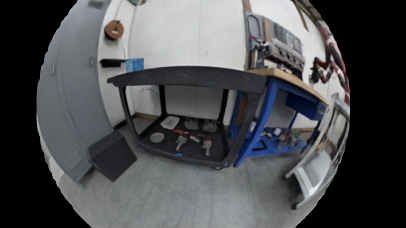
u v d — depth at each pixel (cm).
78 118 22.0
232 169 58.9
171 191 40.3
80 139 21.2
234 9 47.6
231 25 60.2
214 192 40.3
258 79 25.0
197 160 50.0
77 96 20.6
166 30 75.2
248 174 50.1
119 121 101.4
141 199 27.8
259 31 51.4
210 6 52.1
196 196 37.9
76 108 20.3
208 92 98.8
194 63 88.4
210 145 66.3
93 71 31.5
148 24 72.1
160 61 93.8
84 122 27.7
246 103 93.8
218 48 76.2
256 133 42.0
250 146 46.8
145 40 83.6
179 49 84.2
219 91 95.6
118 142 43.6
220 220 17.8
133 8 51.3
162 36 79.3
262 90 26.1
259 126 40.0
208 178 52.8
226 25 61.6
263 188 31.8
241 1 37.1
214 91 96.8
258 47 37.5
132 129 54.4
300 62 22.5
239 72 25.7
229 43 70.9
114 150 39.2
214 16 58.8
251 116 32.4
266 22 40.3
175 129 92.7
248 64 58.7
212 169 61.3
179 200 34.1
